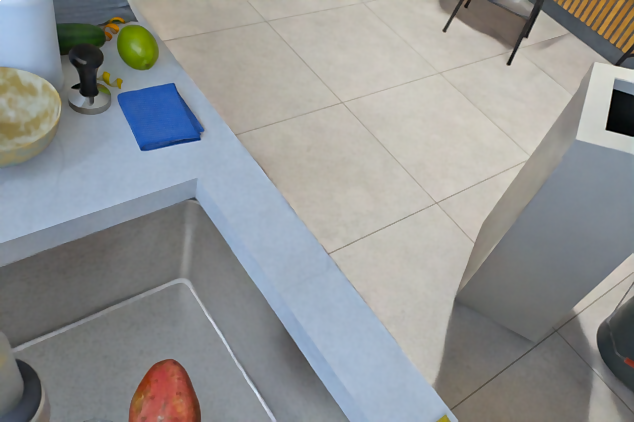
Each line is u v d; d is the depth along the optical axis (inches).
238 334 33.14
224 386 33.16
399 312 71.73
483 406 66.09
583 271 62.64
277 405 31.81
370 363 25.93
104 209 28.11
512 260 66.10
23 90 29.61
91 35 33.84
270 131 87.41
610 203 56.08
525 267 65.89
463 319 73.22
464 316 73.55
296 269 28.28
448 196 87.04
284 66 98.50
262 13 107.32
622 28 120.60
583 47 127.04
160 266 34.74
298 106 92.60
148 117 32.04
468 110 102.30
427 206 84.69
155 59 34.15
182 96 34.38
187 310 35.69
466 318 73.42
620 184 54.23
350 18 113.10
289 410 30.69
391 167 88.32
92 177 29.08
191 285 36.78
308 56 101.90
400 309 72.05
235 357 34.38
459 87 106.28
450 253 79.84
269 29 104.52
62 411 30.38
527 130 102.43
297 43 103.68
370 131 92.64
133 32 33.28
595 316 78.43
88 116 31.67
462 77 108.63
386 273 75.15
